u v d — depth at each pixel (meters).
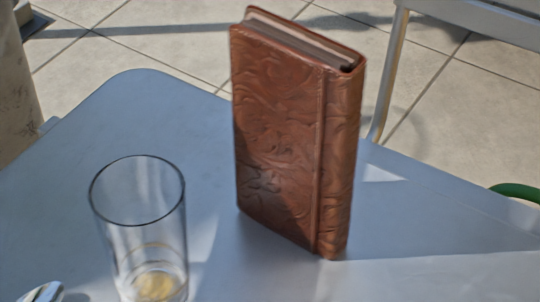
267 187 0.614
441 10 0.998
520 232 0.648
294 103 0.534
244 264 0.626
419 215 0.660
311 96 0.519
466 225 0.653
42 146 0.713
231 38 0.534
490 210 1.041
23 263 0.626
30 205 0.666
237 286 0.612
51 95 1.858
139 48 1.976
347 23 2.048
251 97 0.559
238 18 2.061
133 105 0.750
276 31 0.526
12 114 1.056
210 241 0.641
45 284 0.594
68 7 2.091
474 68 1.928
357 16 2.068
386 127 1.788
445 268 0.624
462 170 1.700
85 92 1.865
